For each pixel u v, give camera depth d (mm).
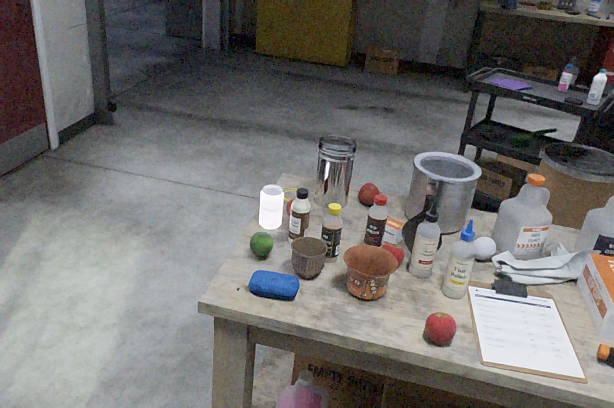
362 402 1930
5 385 2246
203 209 3548
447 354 1284
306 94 5725
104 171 3872
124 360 2405
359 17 6814
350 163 1764
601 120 4195
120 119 4699
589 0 6179
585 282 1520
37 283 2792
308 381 1711
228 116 4989
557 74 6172
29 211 3351
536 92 3476
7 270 2860
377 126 5113
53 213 3354
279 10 6551
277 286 1384
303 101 5528
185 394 2276
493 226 1819
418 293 1472
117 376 2327
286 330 1341
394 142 4815
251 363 1534
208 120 4862
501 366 1263
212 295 1389
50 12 3811
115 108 4505
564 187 2990
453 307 1435
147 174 3891
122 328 2569
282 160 4290
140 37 7055
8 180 3647
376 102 5707
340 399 1954
